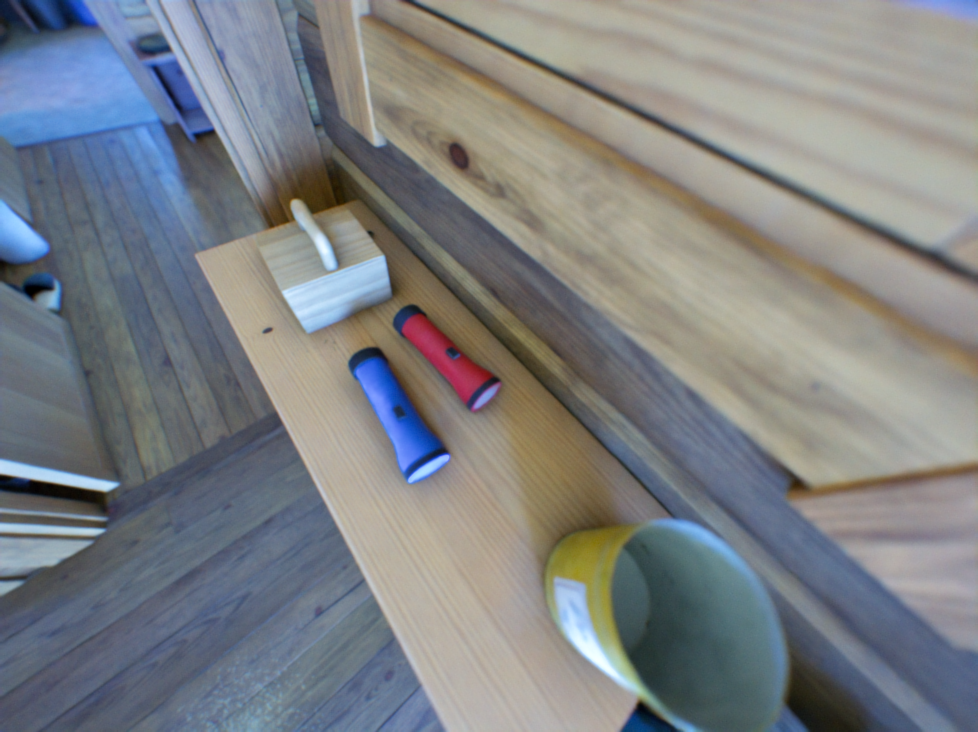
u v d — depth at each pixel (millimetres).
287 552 1064
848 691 312
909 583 200
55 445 991
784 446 221
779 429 218
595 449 416
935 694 243
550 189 265
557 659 305
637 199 215
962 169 126
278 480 1173
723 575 243
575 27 205
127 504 1098
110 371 1347
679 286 222
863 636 266
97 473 1063
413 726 873
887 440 175
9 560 877
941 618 196
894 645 249
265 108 542
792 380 197
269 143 579
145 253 1711
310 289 421
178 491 1131
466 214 402
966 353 147
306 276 416
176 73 2265
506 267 393
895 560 200
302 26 498
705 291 210
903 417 166
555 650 308
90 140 2227
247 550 1055
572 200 254
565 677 298
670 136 196
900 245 150
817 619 300
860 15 127
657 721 414
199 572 1015
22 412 960
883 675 278
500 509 370
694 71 172
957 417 151
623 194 220
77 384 1242
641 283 244
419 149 383
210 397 1319
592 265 271
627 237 234
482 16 251
